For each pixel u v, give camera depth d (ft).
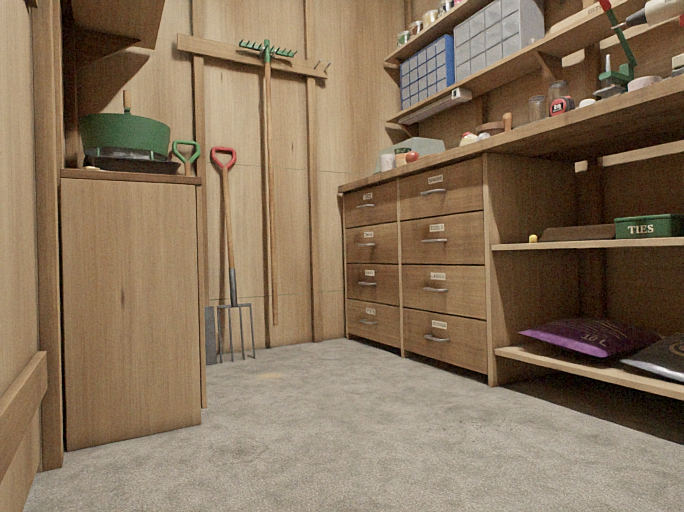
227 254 7.370
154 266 4.032
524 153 5.274
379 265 7.213
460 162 5.505
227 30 7.426
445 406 4.540
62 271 4.004
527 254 5.442
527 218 5.452
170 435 3.978
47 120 3.393
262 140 7.697
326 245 8.279
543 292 5.580
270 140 7.348
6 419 2.028
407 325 6.566
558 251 5.738
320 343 7.935
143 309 3.982
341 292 8.421
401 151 6.696
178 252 4.136
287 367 6.292
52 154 3.406
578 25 5.181
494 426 3.992
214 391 5.253
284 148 7.896
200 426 4.173
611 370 4.105
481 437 3.764
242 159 7.518
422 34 7.752
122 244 3.907
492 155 5.169
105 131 5.130
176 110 7.008
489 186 5.137
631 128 4.284
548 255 5.638
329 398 4.888
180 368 4.129
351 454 3.508
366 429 3.999
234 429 4.079
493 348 5.129
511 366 5.273
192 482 3.135
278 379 5.692
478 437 3.765
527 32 6.106
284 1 7.938
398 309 6.763
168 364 4.078
